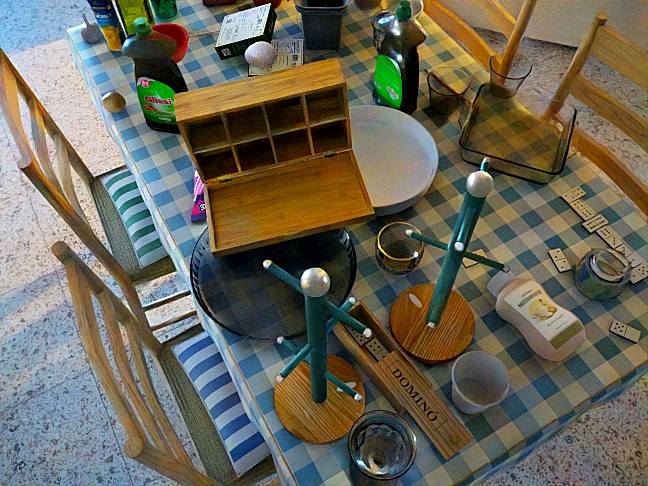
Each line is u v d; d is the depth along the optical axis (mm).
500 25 1521
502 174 1233
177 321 1688
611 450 1649
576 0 2355
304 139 1185
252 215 1115
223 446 1226
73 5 2782
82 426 1695
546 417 954
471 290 1083
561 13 2419
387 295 1078
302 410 941
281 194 1138
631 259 1107
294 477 907
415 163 1245
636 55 1223
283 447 931
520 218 1171
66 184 1350
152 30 1113
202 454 1218
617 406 1717
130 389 960
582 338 969
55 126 1426
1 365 1799
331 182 1142
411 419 954
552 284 1089
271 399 973
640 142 1301
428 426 901
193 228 1163
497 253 1126
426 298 1050
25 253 2021
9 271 1982
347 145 1163
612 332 1032
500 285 1035
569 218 1170
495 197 1200
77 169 1552
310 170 1165
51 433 1685
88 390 1754
